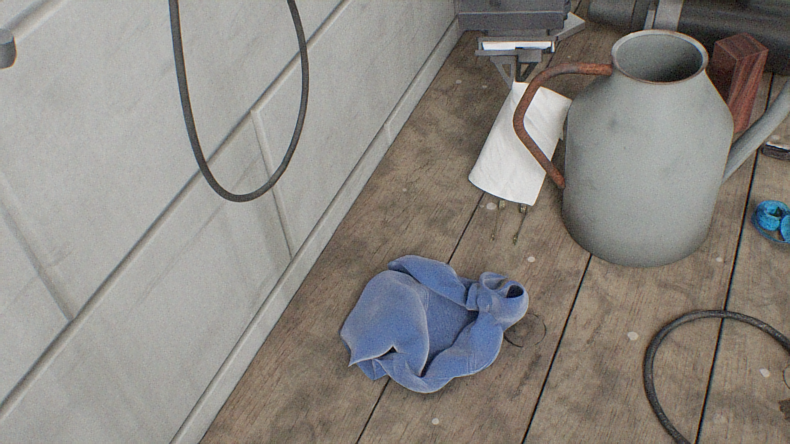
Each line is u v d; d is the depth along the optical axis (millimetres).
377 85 1196
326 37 1020
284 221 1035
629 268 1057
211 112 832
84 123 671
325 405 966
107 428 791
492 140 1141
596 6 1350
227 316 953
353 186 1199
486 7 966
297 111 995
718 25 1251
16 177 618
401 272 1041
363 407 958
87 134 677
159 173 777
